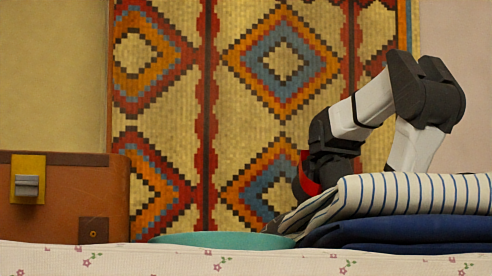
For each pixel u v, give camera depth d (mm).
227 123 2731
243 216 2693
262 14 2805
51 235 1235
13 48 1796
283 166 2738
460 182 1237
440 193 1229
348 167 2129
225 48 2768
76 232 1240
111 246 1100
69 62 1801
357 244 1208
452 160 2835
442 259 1150
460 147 2846
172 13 2760
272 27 2804
